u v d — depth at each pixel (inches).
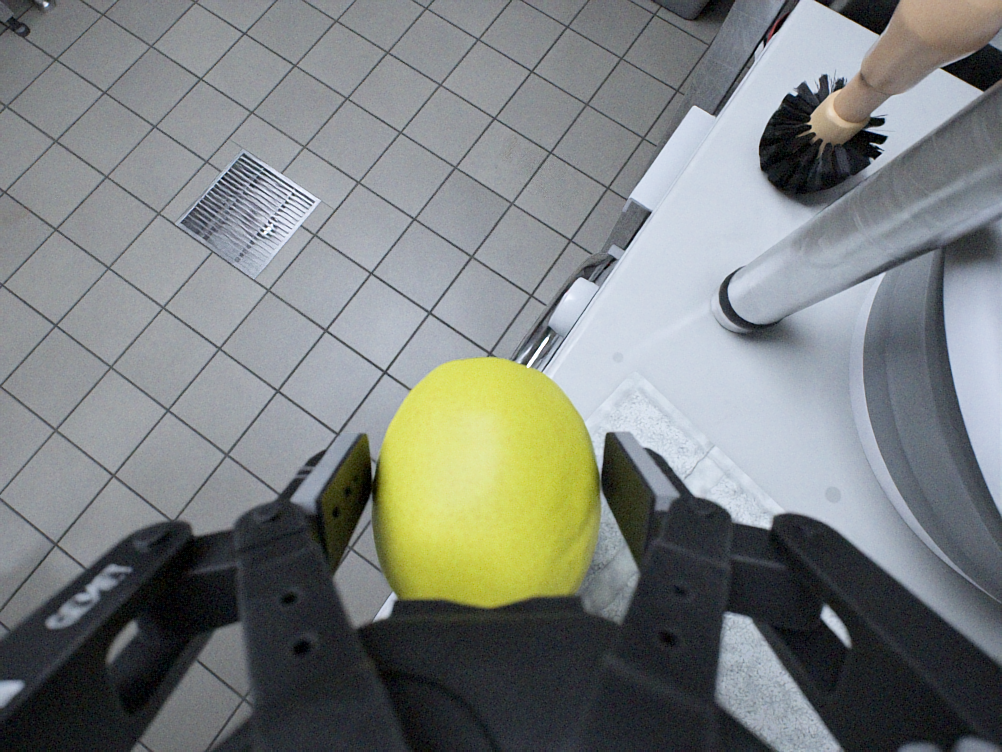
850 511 10.13
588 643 2.31
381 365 44.62
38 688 2.04
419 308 45.79
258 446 42.98
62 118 49.32
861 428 10.17
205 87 50.30
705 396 10.58
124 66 50.67
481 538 4.10
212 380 44.10
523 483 4.26
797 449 10.37
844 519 10.09
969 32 7.32
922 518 9.16
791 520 3.29
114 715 2.46
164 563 2.84
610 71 51.46
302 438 43.17
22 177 47.92
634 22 52.75
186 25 51.82
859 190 6.58
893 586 2.66
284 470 42.59
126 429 43.11
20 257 46.23
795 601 3.13
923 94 12.23
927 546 10.01
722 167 11.73
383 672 2.15
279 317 45.40
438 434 4.55
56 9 51.98
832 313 11.01
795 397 10.60
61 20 51.70
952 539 8.73
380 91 50.52
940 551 9.30
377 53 51.46
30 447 42.66
